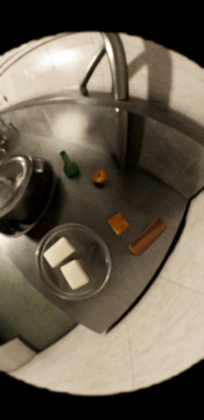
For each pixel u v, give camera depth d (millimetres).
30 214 466
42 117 492
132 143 382
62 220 474
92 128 423
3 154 738
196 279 161
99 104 246
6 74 168
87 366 140
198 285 142
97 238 427
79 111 361
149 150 360
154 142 316
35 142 682
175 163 326
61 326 921
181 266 256
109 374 68
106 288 372
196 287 144
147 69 110
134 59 90
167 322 140
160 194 443
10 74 180
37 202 467
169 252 396
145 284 354
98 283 381
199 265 179
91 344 302
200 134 146
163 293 249
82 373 101
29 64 140
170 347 68
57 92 327
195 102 119
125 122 279
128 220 434
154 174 449
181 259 279
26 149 676
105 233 433
